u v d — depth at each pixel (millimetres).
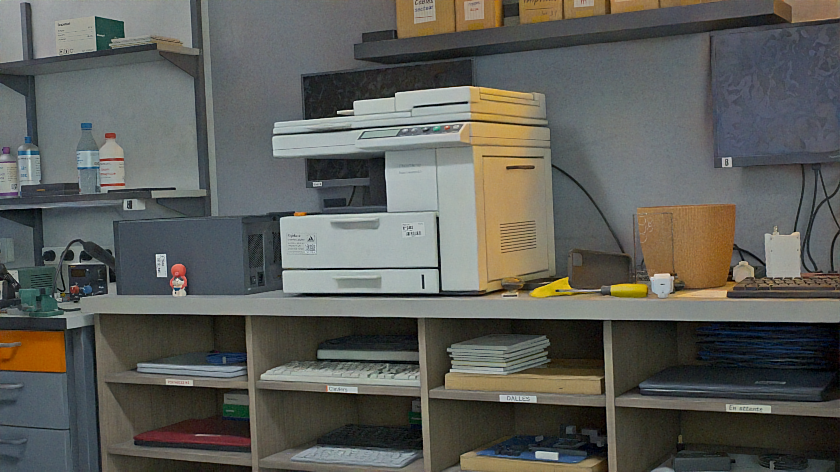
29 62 3591
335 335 3146
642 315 2315
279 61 3415
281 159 3430
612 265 2471
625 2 2724
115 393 3098
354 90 3185
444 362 2674
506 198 2654
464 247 2532
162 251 2972
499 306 2461
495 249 2596
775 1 2568
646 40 2895
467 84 3024
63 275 3866
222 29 3506
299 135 2713
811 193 2729
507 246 2653
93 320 3111
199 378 2929
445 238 2552
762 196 2782
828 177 2709
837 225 2671
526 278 2744
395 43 3002
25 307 3018
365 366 2806
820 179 2718
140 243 3004
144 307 2922
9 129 3947
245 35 3467
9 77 3791
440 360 2657
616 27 2723
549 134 2886
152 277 2992
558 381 2486
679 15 2652
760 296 2239
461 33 2912
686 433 2802
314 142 2692
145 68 3654
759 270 2687
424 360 2600
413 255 2572
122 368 3123
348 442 2930
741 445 2741
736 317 2228
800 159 2640
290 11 3388
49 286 3701
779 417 2696
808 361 2538
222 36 3507
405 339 2908
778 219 2768
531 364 2651
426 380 2600
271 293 2882
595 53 2959
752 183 2792
